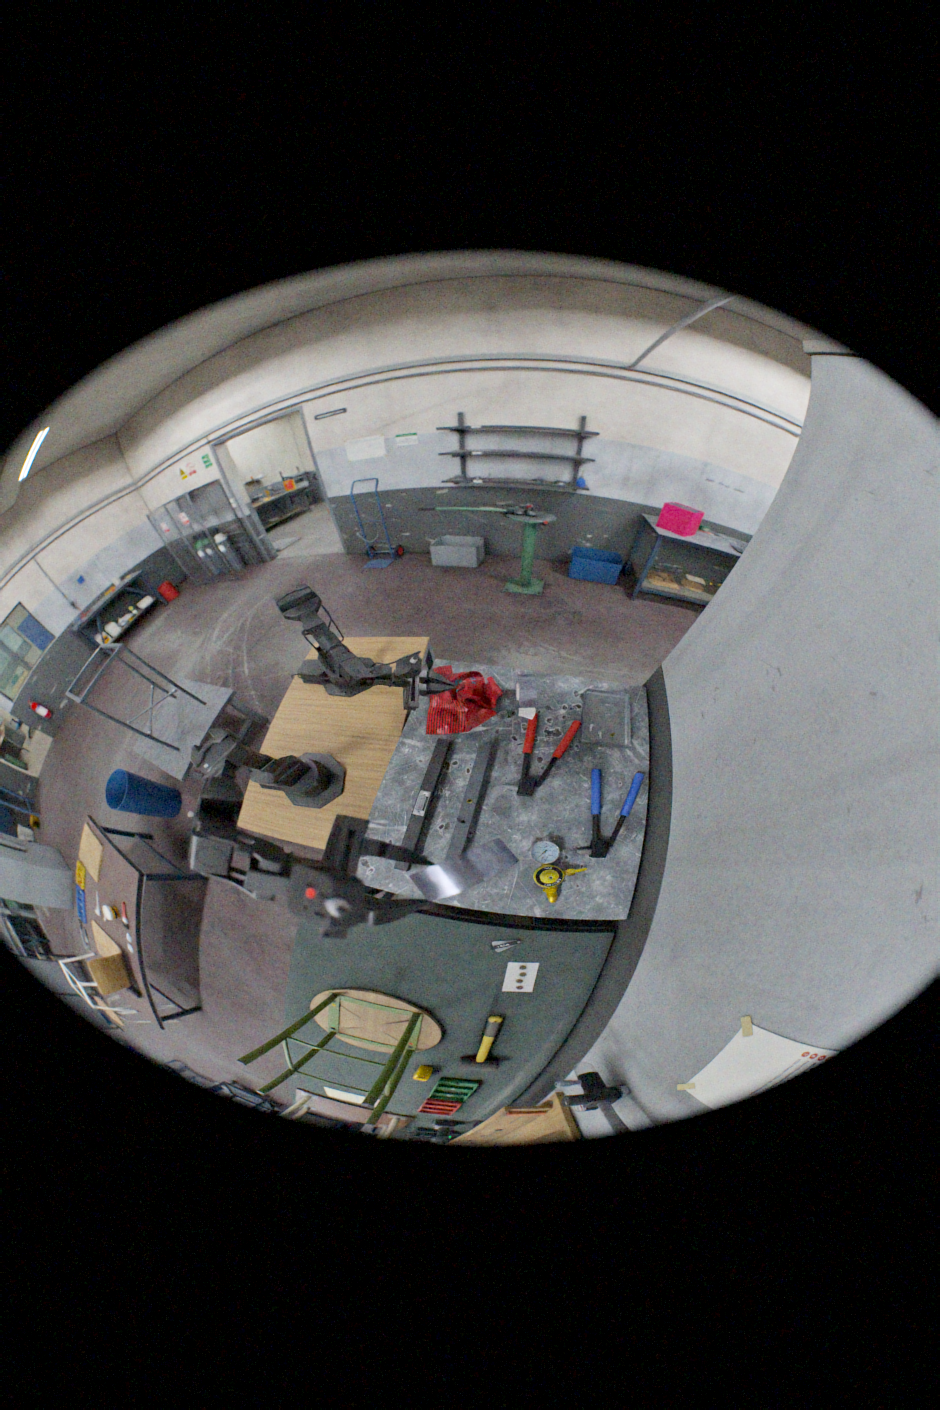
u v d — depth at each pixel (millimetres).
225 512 2443
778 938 129
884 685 142
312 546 3580
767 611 353
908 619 101
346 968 395
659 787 633
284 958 813
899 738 115
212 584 3204
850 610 184
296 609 591
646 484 1821
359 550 3175
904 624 108
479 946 465
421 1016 294
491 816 643
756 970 111
